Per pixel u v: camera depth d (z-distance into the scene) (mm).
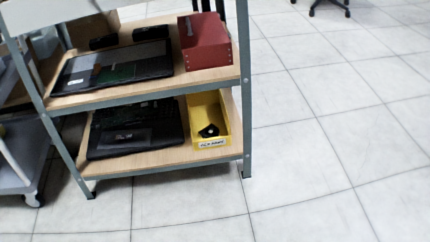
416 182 893
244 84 830
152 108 1199
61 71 964
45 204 1107
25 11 636
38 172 1039
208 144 1017
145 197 1084
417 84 1308
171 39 1042
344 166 1030
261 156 1150
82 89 850
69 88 867
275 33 1925
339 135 1154
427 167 930
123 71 884
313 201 947
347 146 1101
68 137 1414
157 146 1052
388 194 887
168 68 862
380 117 1183
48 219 1047
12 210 1094
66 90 862
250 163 1033
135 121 1159
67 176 1215
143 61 917
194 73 849
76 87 865
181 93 840
